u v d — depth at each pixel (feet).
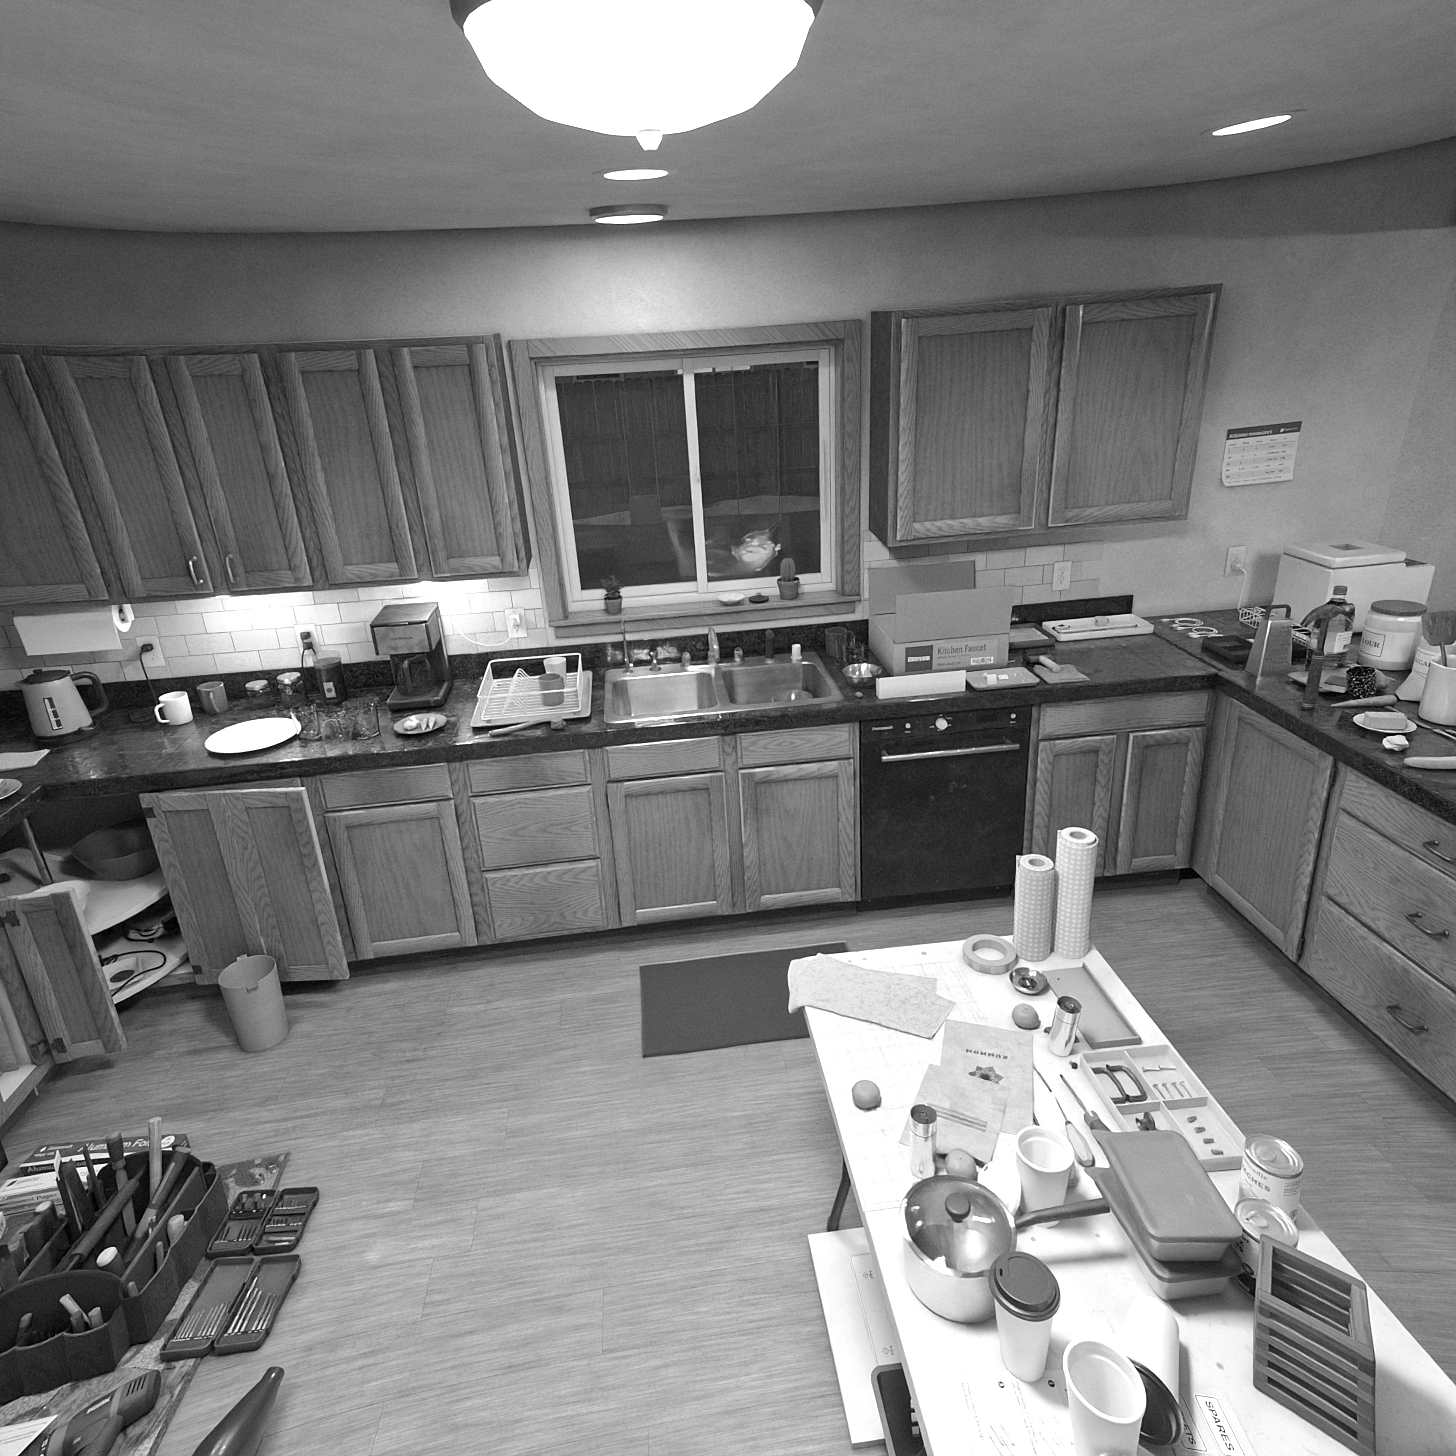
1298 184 11.229
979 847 11.620
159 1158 8.305
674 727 10.476
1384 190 11.378
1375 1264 7.821
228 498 10.130
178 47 3.802
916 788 11.225
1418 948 8.688
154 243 10.176
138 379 9.631
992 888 12.209
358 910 10.905
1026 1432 4.432
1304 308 11.725
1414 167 11.340
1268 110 6.839
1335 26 4.904
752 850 11.216
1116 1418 4.064
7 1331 7.608
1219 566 12.813
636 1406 6.964
